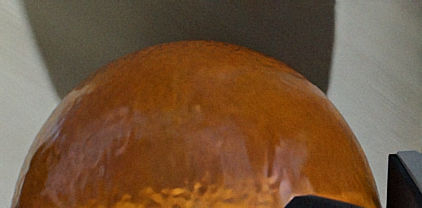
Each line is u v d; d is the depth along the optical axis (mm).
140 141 107
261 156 111
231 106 114
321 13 174
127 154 106
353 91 180
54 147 112
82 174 107
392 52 180
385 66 181
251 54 130
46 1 160
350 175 125
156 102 112
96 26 163
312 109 126
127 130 109
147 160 106
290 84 127
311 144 119
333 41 176
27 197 112
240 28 171
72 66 164
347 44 177
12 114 163
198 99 113
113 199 104
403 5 179
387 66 181
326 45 176
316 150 119
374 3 177
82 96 117
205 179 106
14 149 165
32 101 163
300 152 117
